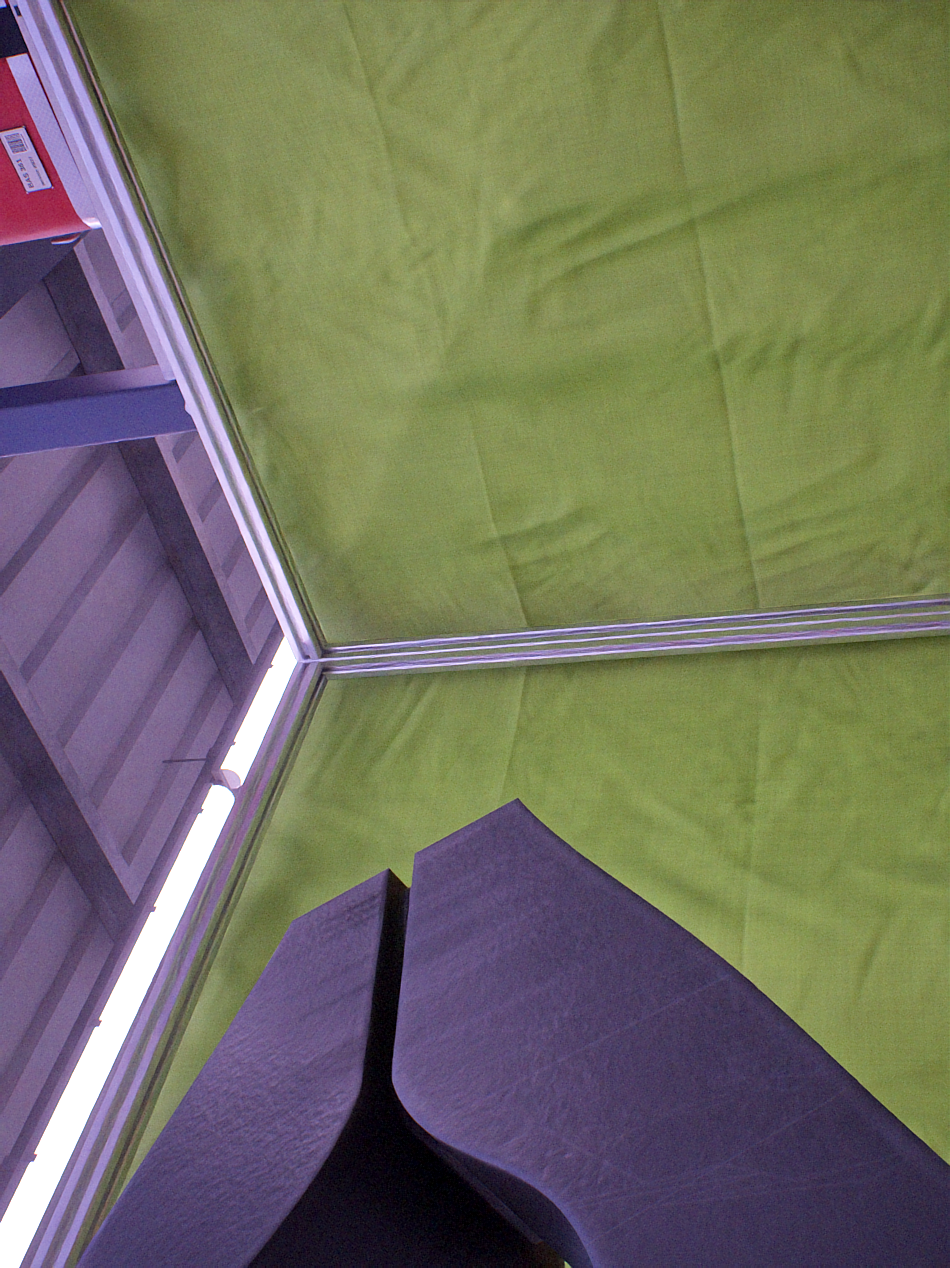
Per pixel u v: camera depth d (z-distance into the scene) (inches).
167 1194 3.14
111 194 32.14
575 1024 2.76
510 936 3.13
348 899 3.70
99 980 143.80
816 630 36.32
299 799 37.99
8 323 158.72
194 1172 3.15
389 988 3.36
